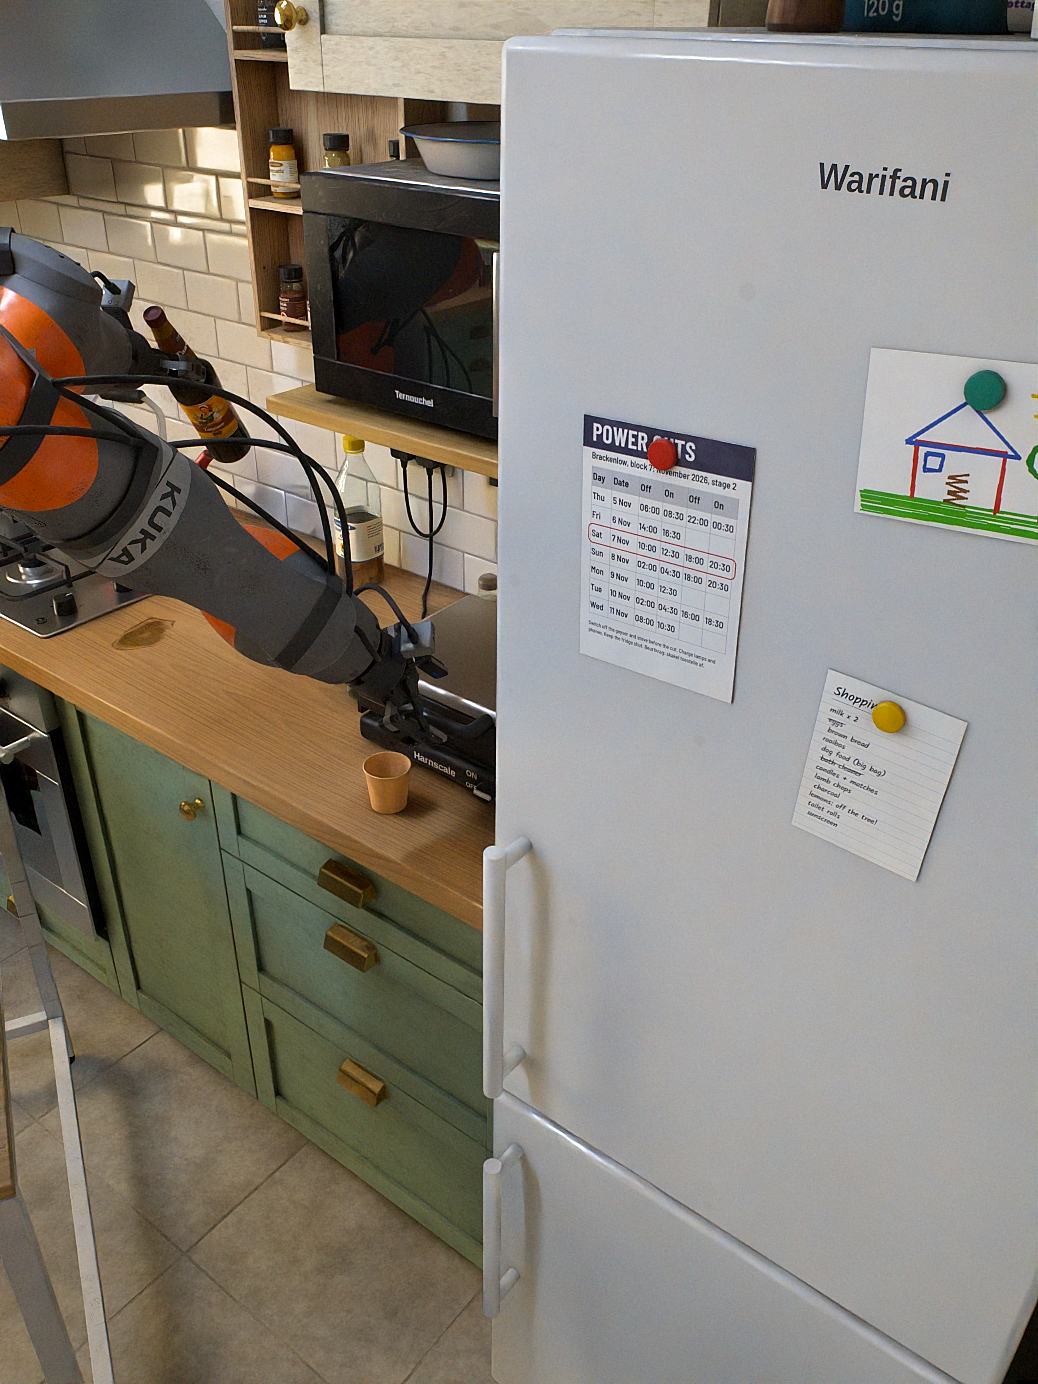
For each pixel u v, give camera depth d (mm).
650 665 950
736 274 769
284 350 2064
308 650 1135
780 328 765
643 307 822
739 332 784
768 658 878
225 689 1733
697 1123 1159
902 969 919
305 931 1712
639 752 1001
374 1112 1811
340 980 1707
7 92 1539
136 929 2099
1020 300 668
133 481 978
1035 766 779
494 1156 1436
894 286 709
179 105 1731
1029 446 696
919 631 792
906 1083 966
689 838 1006
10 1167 1044
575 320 862
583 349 868
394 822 1457
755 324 775
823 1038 1004
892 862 881
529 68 801
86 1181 1890
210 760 1574
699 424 832
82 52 1643
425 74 1276
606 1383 1491
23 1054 2266
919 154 670
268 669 1787
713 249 772
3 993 2404
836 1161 1056
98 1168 2047
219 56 1808
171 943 2028
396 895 1520
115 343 1329
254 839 1694
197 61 1775
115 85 1657
